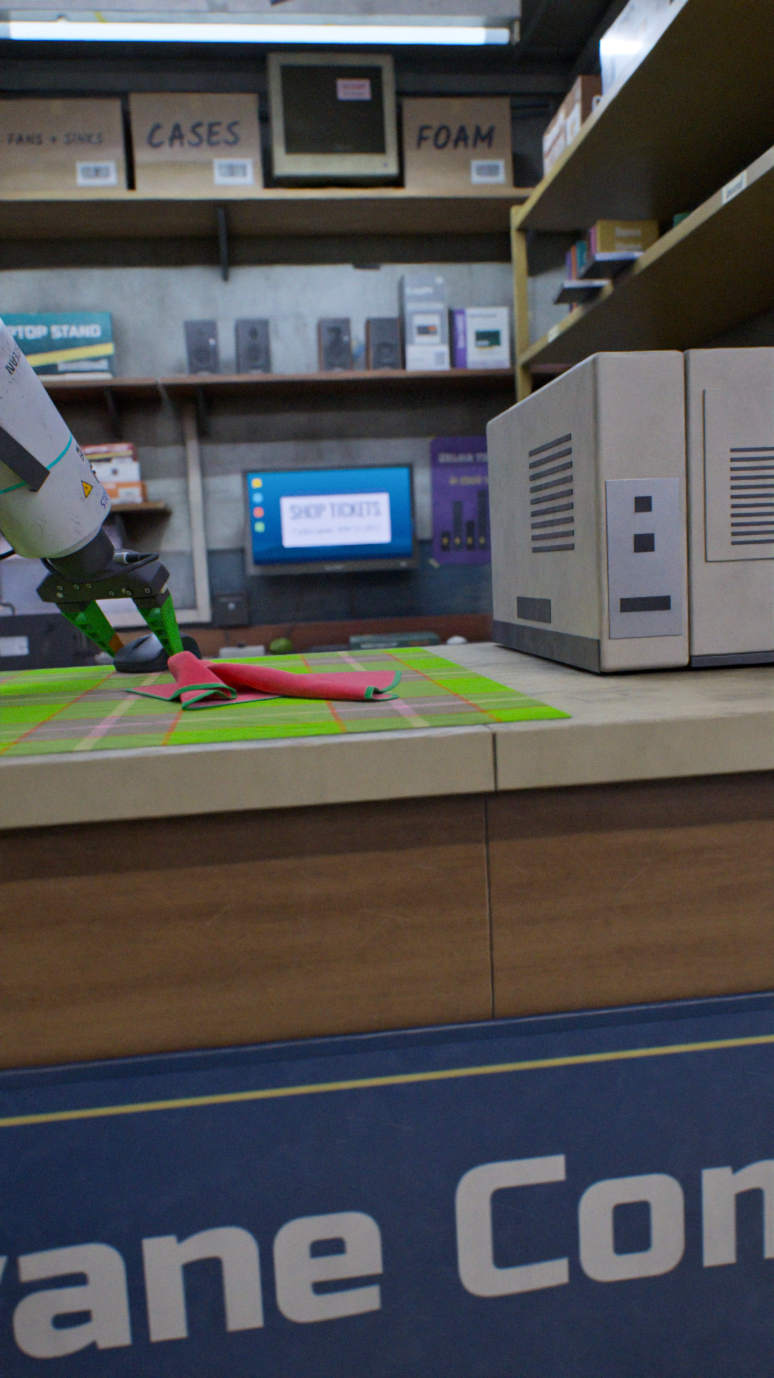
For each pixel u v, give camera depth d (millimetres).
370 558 3307
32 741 622
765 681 741
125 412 3340
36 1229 606
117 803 564
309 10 2358
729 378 795
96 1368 620
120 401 3335
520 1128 637
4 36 2313
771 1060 654
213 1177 616
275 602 3467
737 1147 658
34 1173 602
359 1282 635
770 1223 666
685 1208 658
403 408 3449
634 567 801
